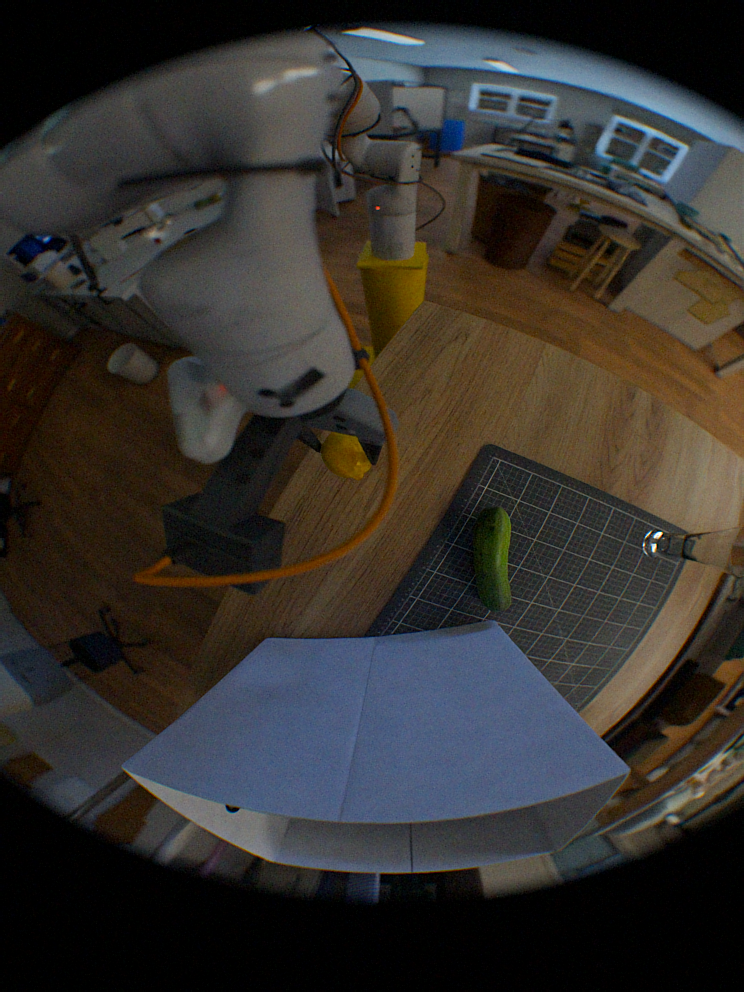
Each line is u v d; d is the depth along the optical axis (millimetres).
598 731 287
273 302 85
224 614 364
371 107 94
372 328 827
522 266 1548
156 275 62
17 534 1244
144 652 1108
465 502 392
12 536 1239
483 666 235
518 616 357
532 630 351
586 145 1609
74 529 1263
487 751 104
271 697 194
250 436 163
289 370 122
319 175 1261
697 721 788
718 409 1364
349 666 268
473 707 166
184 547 135
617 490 394
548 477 397
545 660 338
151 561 1233
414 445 412
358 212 1775
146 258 775
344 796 66
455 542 382
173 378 149
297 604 369
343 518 393
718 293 868
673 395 1381
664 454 403
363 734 141
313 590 374
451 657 268
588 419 417
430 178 2005
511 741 110
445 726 144
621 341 1457
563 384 429
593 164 2075
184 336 90
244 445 160
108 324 1401
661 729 726
